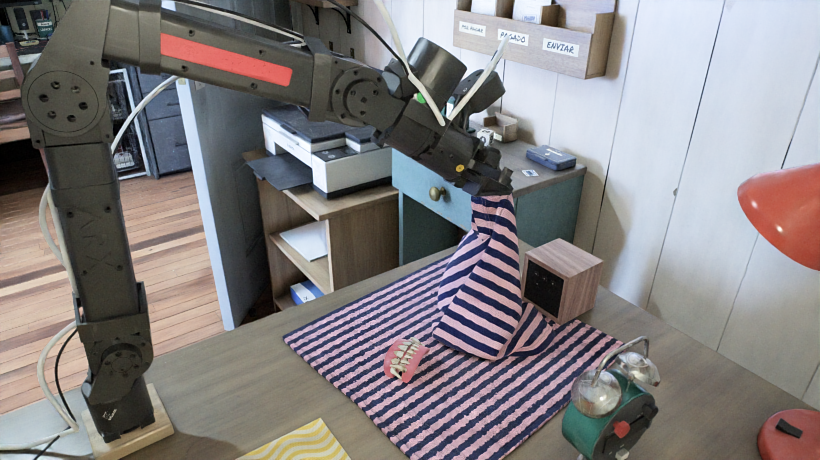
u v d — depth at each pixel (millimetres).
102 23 409
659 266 1108
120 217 498
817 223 475
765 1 820
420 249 1541
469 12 1258
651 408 533
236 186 1848
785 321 930
